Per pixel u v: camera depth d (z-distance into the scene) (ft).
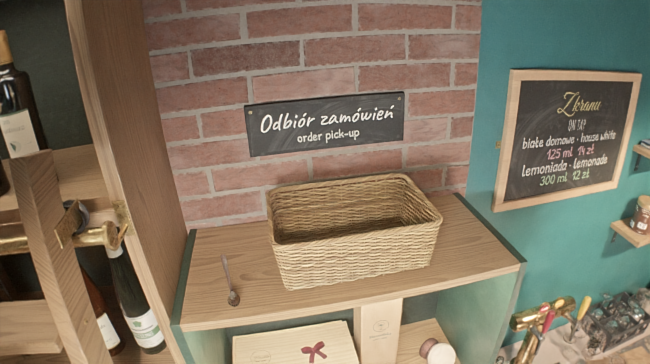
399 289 2.458
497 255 2.705
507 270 2.596
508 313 2.838
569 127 3.572
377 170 3.334
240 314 2.301
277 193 2.970
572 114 3.510
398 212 3.195
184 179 3.012
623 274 5.185
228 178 3.086
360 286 2.506
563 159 3.739
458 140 3.381
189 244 3.009
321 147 3.092
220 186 3.102
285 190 2.951
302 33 2.712
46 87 2.417
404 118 3.180
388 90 3.044
